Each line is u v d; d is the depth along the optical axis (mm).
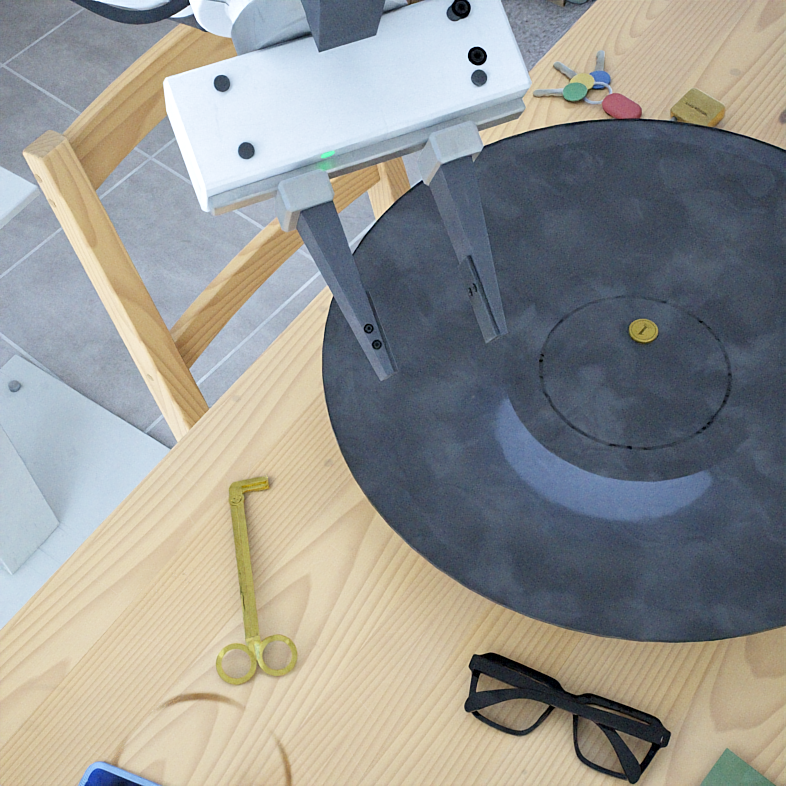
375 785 820
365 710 850
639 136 1062
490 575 829
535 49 2356
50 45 2468
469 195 453
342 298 450
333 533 933
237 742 843
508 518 867
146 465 1850
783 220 1009
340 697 857
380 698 855
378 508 865
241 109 440
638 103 1184
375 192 1358
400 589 902
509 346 984
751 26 1237
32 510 1725
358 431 904
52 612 911
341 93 446
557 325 994
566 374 965
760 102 1173
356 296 443
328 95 445
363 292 444
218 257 2102
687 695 840
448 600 894
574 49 1236
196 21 494
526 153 1060
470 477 892
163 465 980
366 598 900
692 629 796
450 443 912
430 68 452
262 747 840
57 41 2474
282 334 1049
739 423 927
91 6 573
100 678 878
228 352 1980
